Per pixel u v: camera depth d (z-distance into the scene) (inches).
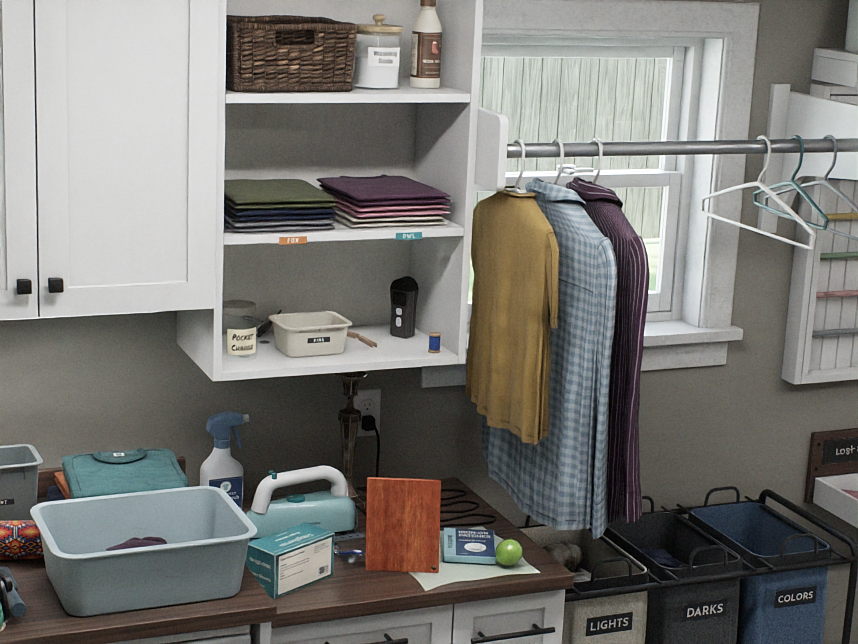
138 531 125.42
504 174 132.81
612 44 156.18
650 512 163.61
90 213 124.21
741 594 155.12
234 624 117.69
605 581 145.63
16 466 125.45
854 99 161.93
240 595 120.12
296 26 128.30
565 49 156.15
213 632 118.19
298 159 142.58
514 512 160.71
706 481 168.98
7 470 125.56
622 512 136.27
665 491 167.24
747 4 156.29
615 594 144.61
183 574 117.11
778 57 159.88
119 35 121.81
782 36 159.48
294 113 141.42
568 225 133.28
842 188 166.12
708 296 162.92
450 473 156.79
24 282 122.08
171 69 123.96
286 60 128.88
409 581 132.30
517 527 157.97
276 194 132.67
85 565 113.67
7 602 96.63
